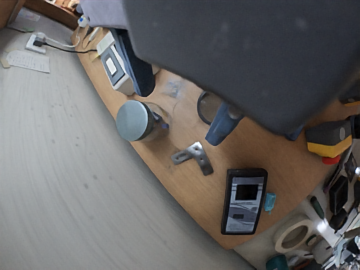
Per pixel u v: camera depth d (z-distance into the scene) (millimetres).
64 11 435
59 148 136
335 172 122
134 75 98
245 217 170
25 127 96
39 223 55
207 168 214
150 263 113
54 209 82
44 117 136
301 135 156
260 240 194
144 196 209
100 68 295
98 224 112
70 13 502
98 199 138
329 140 90
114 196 162
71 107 207
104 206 138
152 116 169
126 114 164
